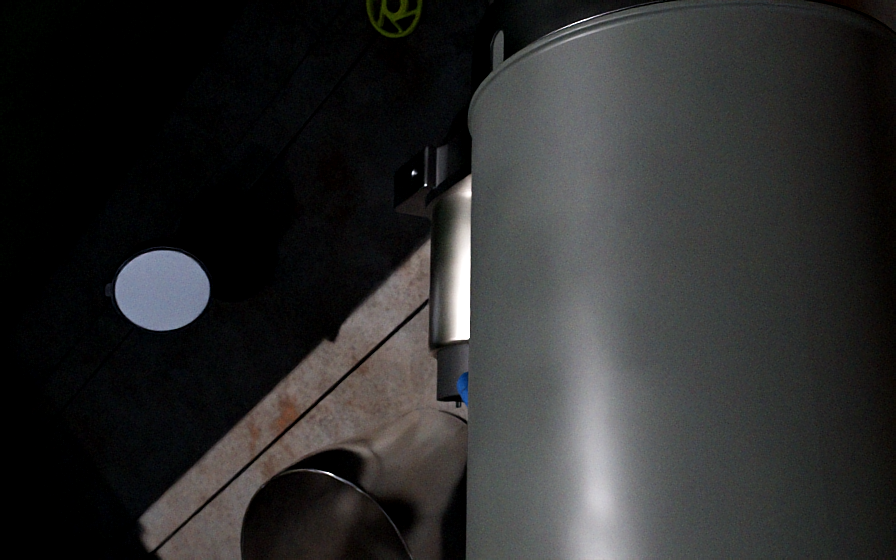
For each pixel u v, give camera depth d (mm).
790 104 221
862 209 219
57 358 638
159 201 558
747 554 191
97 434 637
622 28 232
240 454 572
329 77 474
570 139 232
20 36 400
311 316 522
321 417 537
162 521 622
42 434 665
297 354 534
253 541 438
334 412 531
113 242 585
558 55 241
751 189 213
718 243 210
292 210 510
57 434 658
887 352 211
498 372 236
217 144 525
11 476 676
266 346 545
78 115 478
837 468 198
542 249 230
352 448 418
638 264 214
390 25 453
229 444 575
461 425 481
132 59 466
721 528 193
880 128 231
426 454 435
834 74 227
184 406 591
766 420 199
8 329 655
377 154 474
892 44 244
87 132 497
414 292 480
